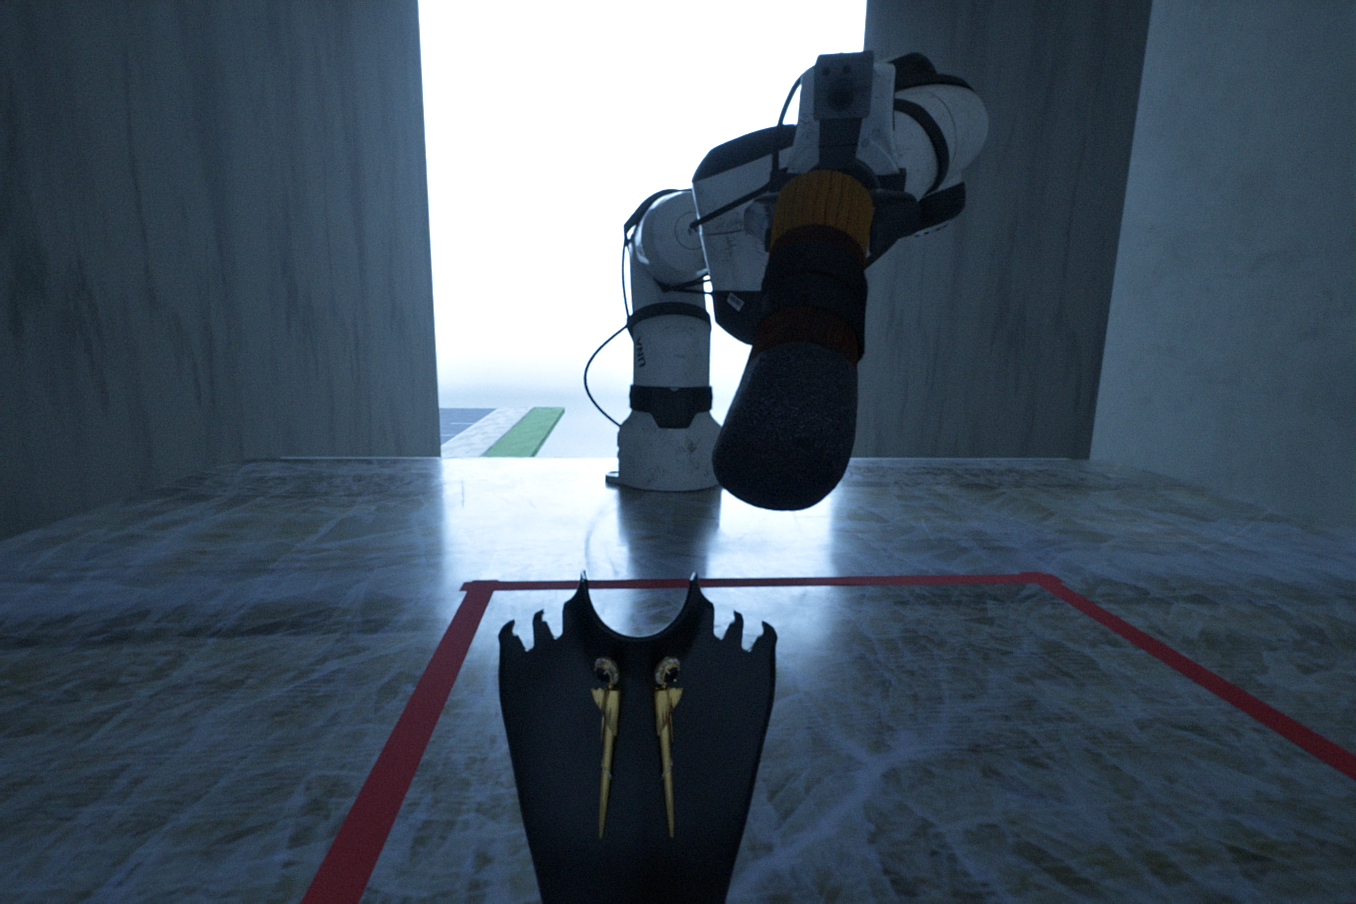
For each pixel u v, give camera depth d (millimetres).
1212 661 471
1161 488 1005
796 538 729
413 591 566
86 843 290
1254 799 331
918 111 684
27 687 410
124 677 423
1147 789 336
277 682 420
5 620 500
